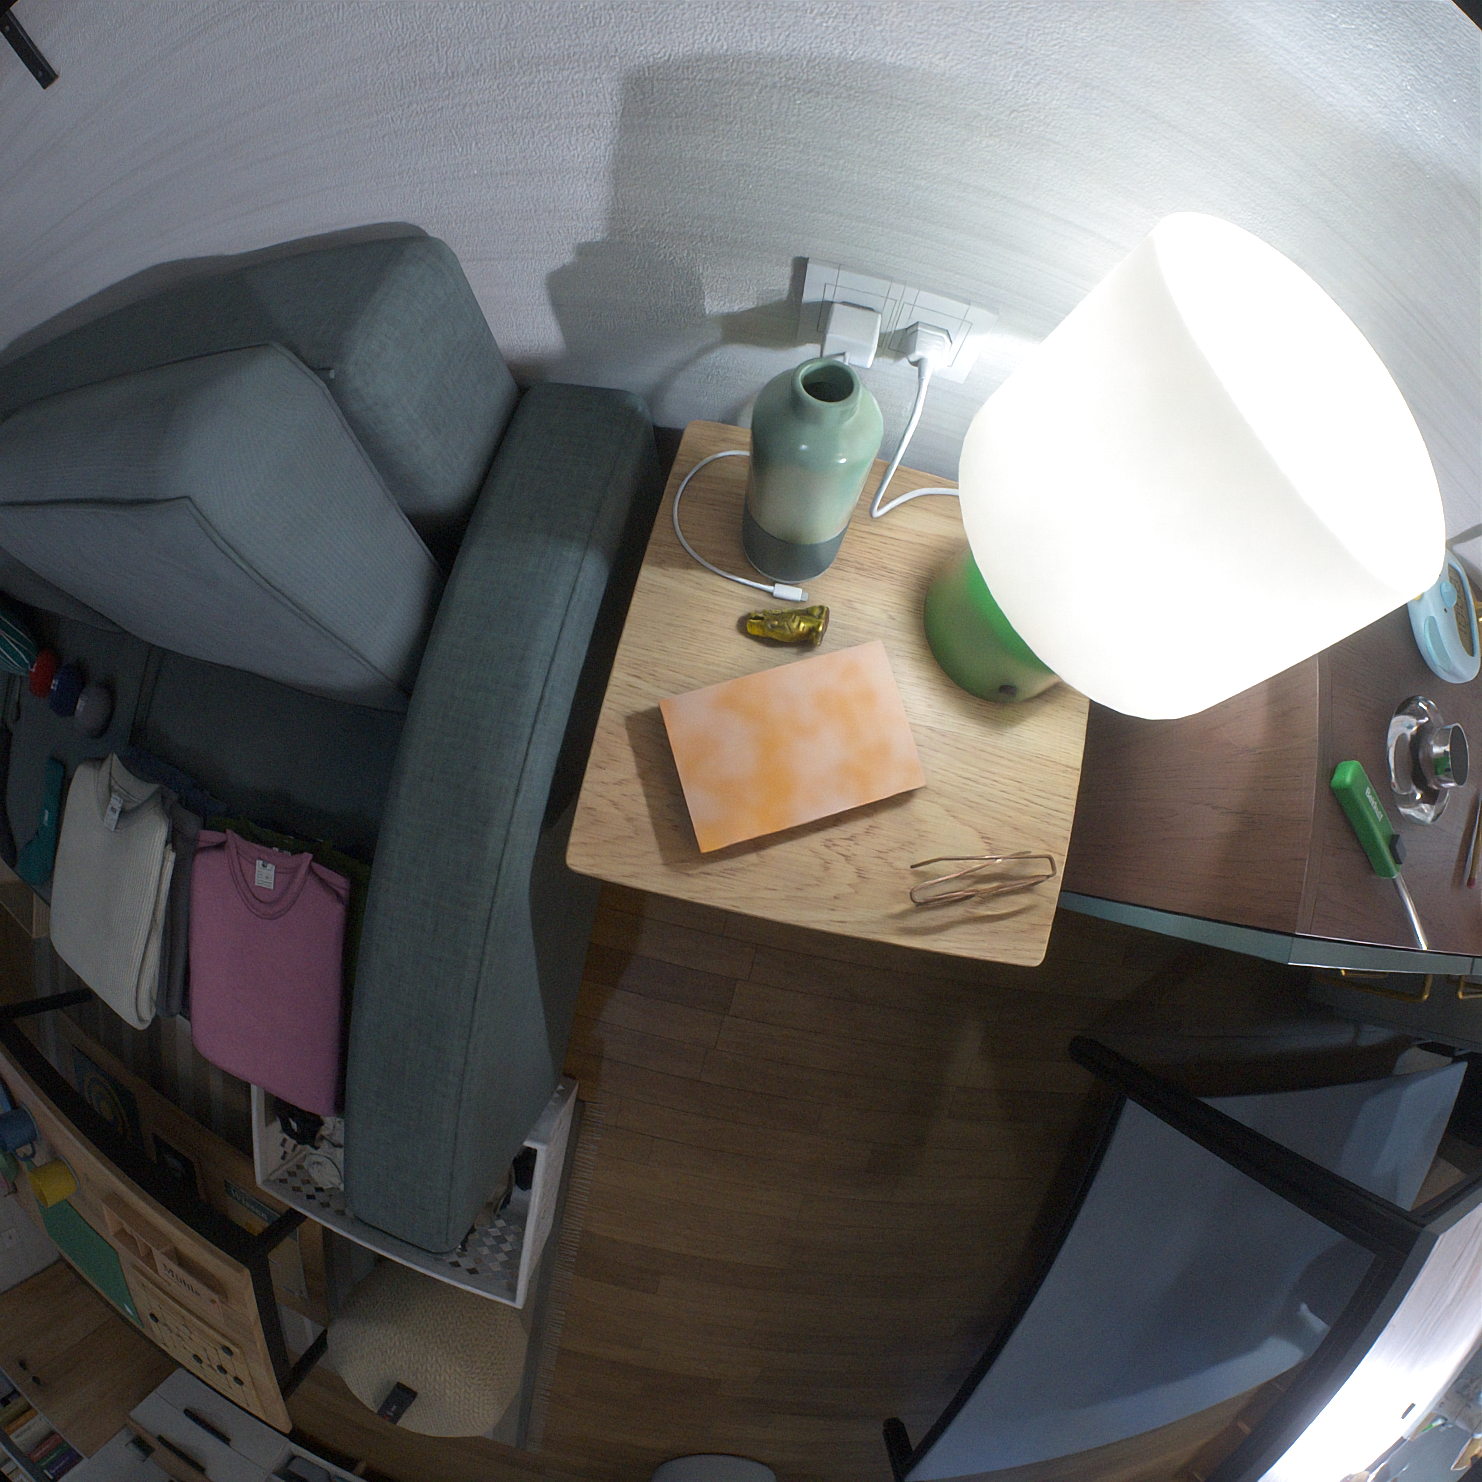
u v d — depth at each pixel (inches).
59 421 8.70
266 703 24.18
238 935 19.70
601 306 17.08
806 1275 36.59
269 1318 21.88
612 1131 38.05
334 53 5.94
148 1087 31.93
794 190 11.33
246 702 24.12
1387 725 10.84
